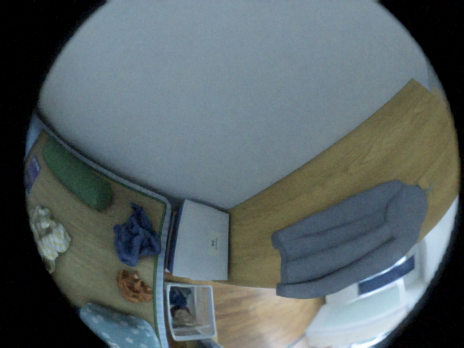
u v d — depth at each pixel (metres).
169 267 0.644
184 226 0.754
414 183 0.197
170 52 0.270
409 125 0.230
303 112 0.470
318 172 0.612
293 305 1.388
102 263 0.305
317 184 0.593
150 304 0.350
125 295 0.278
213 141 0.575
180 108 0.440
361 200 0.335
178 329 0.452
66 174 0.251
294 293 0.357
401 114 0.267
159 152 0.599
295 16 0.185
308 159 0.681
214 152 0.625
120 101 0.354
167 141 0.553
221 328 0.723
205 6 0.161
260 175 0.773
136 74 0.294
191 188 0.855
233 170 0.730
